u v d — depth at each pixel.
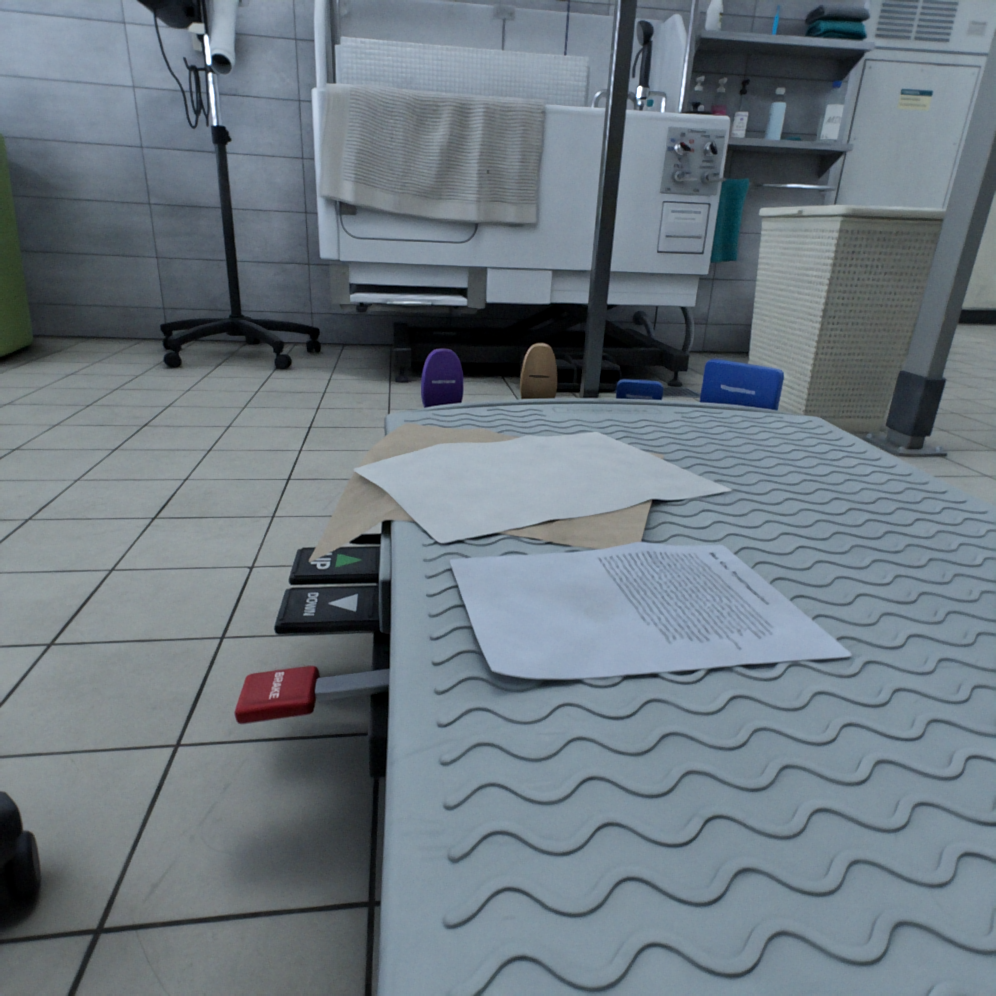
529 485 0.638
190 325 2.725
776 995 0.224
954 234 1.728
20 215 2.790
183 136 2.764
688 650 0.398
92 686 0.824
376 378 2.486
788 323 2.081
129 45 2.641
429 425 0.826
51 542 1.168
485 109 2.158
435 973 0.225
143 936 0.547
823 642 0.413
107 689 0.820
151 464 1.544
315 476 1.518
